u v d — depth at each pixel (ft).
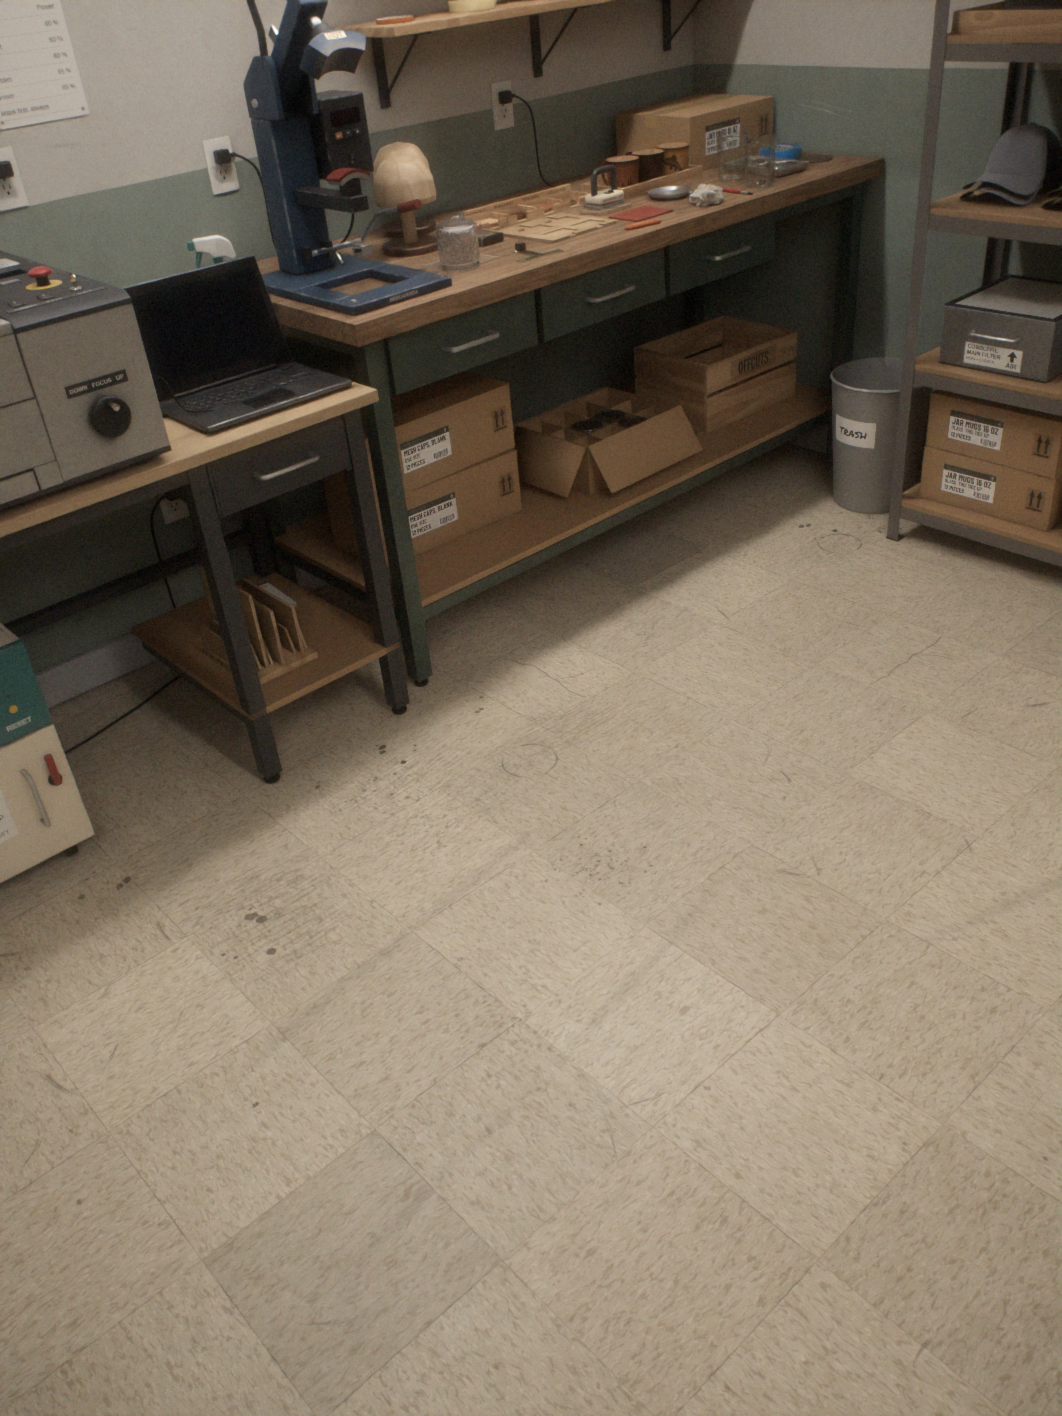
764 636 9.716
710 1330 5.064
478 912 7.310
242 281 8.075
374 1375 5.027
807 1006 6.479
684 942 6.953
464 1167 5.826
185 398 7.835
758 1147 5.779
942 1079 6.014
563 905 7.297
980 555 10.544
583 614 10.272
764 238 10.210
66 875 7.942
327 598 10.924
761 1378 4.883
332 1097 6.244
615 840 7.761
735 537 11.246
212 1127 6.151
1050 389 9.269
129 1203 5.819
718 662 9.447
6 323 6.150
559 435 10.833
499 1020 6.582
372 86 9.641
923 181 9.235
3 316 6.264
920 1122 5.818
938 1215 5.408
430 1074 6.314
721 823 7.812
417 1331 5.168
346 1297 5.324
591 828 7.883
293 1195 5.778
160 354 7.776
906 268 11.094
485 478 9.966
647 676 9.366
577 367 12.327
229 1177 5.893
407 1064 6.382
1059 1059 6.054
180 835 8.195
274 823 8.217
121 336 6.580
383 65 9.605
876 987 6.548
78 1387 5.091
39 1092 6.438
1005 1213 5.389
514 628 10.173
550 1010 6.610
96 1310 5.374
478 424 9.743
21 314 6.267
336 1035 6.592
